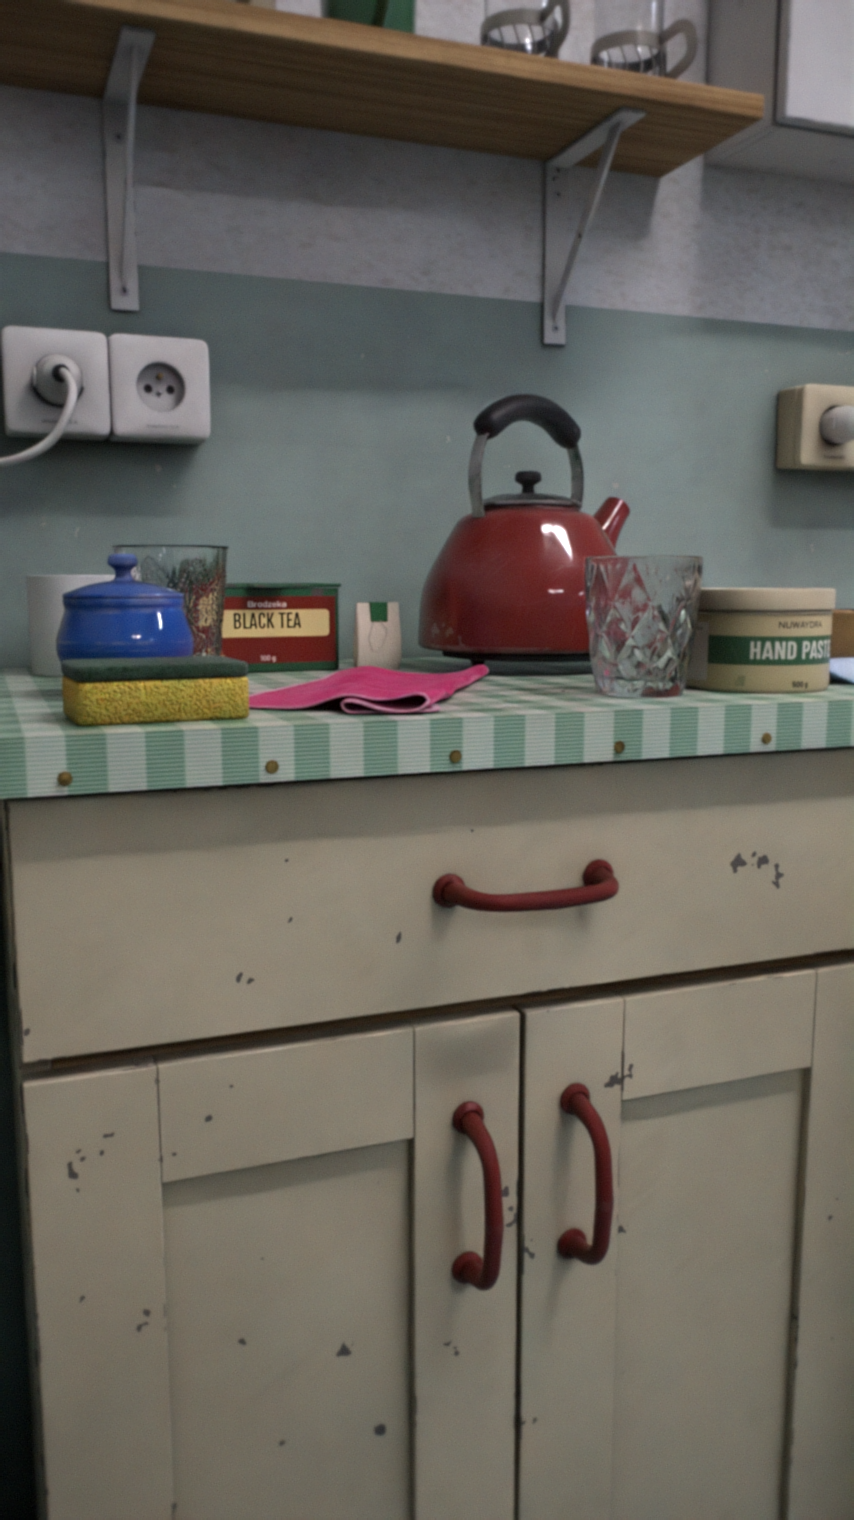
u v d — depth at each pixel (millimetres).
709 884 761
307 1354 715
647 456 1237
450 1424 750
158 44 895
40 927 612
